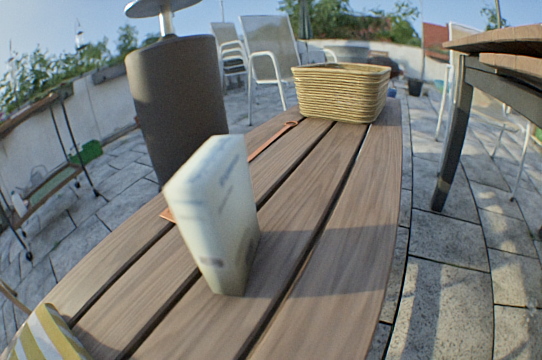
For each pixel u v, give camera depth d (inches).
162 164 38.42
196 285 8.03
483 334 15.00
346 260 8.60
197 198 5.08
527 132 26.42
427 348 16.72
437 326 18.55
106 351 5.03
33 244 31.93
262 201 12.62
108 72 75.12
